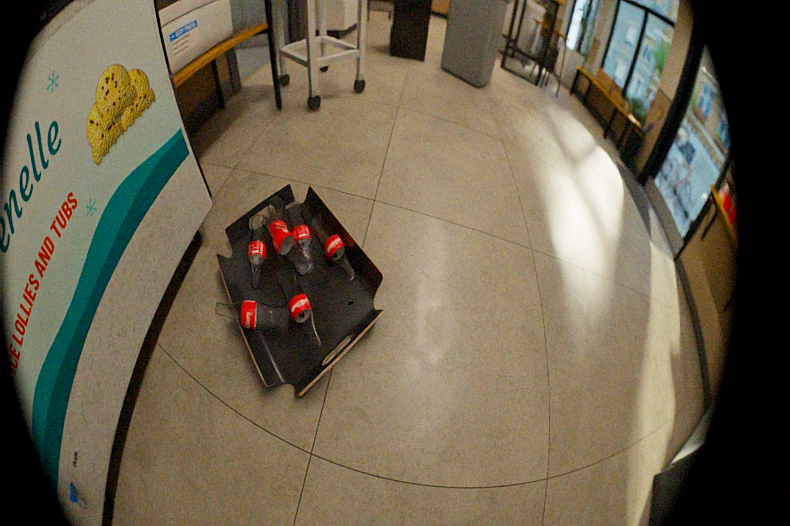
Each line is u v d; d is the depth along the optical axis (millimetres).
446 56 1488
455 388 458
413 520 308
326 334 510
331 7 1687
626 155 1398
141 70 251
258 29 733
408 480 356
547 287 601
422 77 1414
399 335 524
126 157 272
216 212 690
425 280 604
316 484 343
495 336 523
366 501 331
